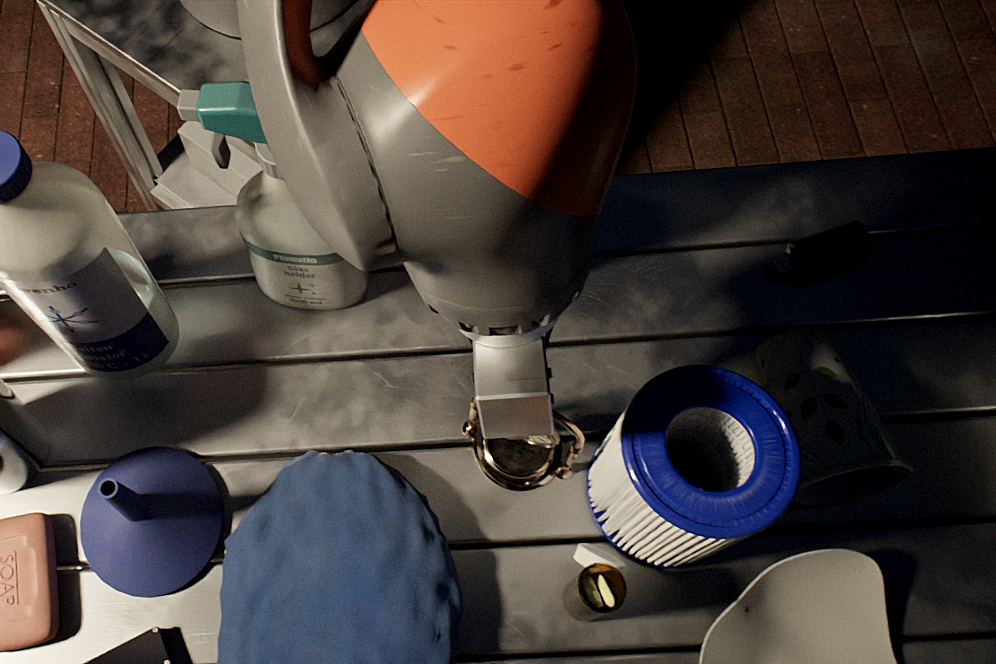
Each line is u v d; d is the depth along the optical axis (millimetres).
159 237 840
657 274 784
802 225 791
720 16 1753
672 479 579
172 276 823
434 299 498
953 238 775
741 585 678
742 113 1661
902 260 771
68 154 1750
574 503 712
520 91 380
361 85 407
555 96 382
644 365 752
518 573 694
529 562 697
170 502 700
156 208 1589
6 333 813
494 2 381
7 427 673
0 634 683
